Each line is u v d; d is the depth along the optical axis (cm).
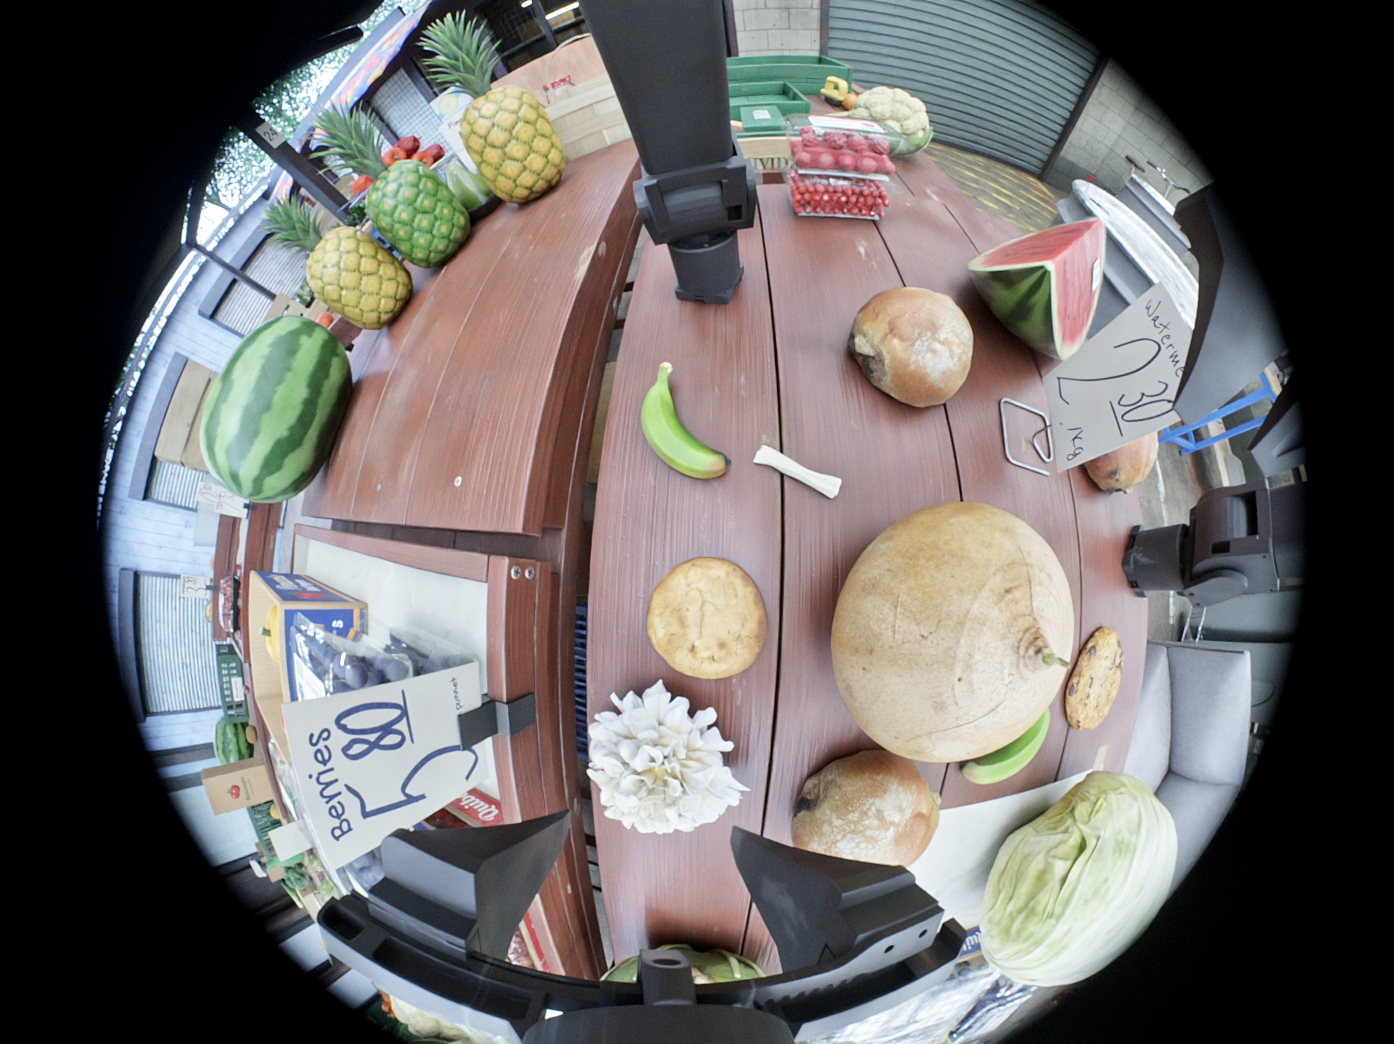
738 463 21.3
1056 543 15.7
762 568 19.7
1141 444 10.3
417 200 18.0
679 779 14.4
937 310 14.6
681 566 20.0
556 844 7.2
